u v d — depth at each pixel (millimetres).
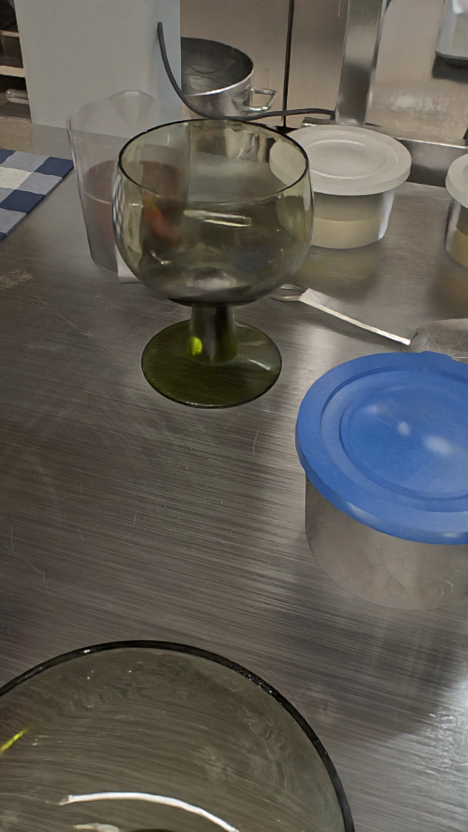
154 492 447
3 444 472
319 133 664
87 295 587
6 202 682
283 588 402
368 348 548
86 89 913
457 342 548
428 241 655
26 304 577
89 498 443
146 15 846
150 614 389
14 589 398
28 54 907
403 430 382
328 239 635
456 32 1142
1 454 466
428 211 693
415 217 684
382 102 947
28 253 628
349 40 703
